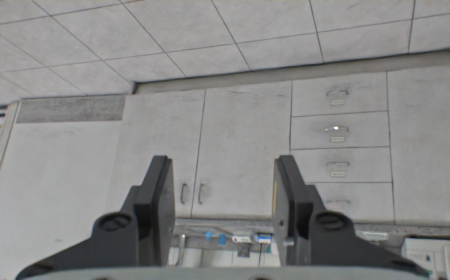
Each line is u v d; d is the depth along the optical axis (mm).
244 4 1749
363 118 1910
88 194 2511
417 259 1683
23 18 1998
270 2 1724
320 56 2084
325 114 1983
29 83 2693
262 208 1924
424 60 1976
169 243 146
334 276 82
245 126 2110
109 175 2518
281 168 144
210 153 2125
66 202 2534
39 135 2782
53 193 2584
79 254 109
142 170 2234
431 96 1840
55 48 2238
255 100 2144
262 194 1948
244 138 2088
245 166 2030
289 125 2027
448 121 1778
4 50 2311
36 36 2141
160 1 1779
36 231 2518
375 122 1884
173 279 80
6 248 2534
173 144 2224
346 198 1809
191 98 2292
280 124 2046
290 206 121
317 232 109
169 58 2228
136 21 1933
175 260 2555
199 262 2497
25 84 2713
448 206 1663
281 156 151
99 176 2535
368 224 1727
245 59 2170
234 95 2200
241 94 2187
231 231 2133
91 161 2592
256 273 82
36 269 102
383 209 1741
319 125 1972
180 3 1780
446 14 1715
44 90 2777
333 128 1902
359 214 1767
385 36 1885
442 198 1680
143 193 124
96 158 2589
